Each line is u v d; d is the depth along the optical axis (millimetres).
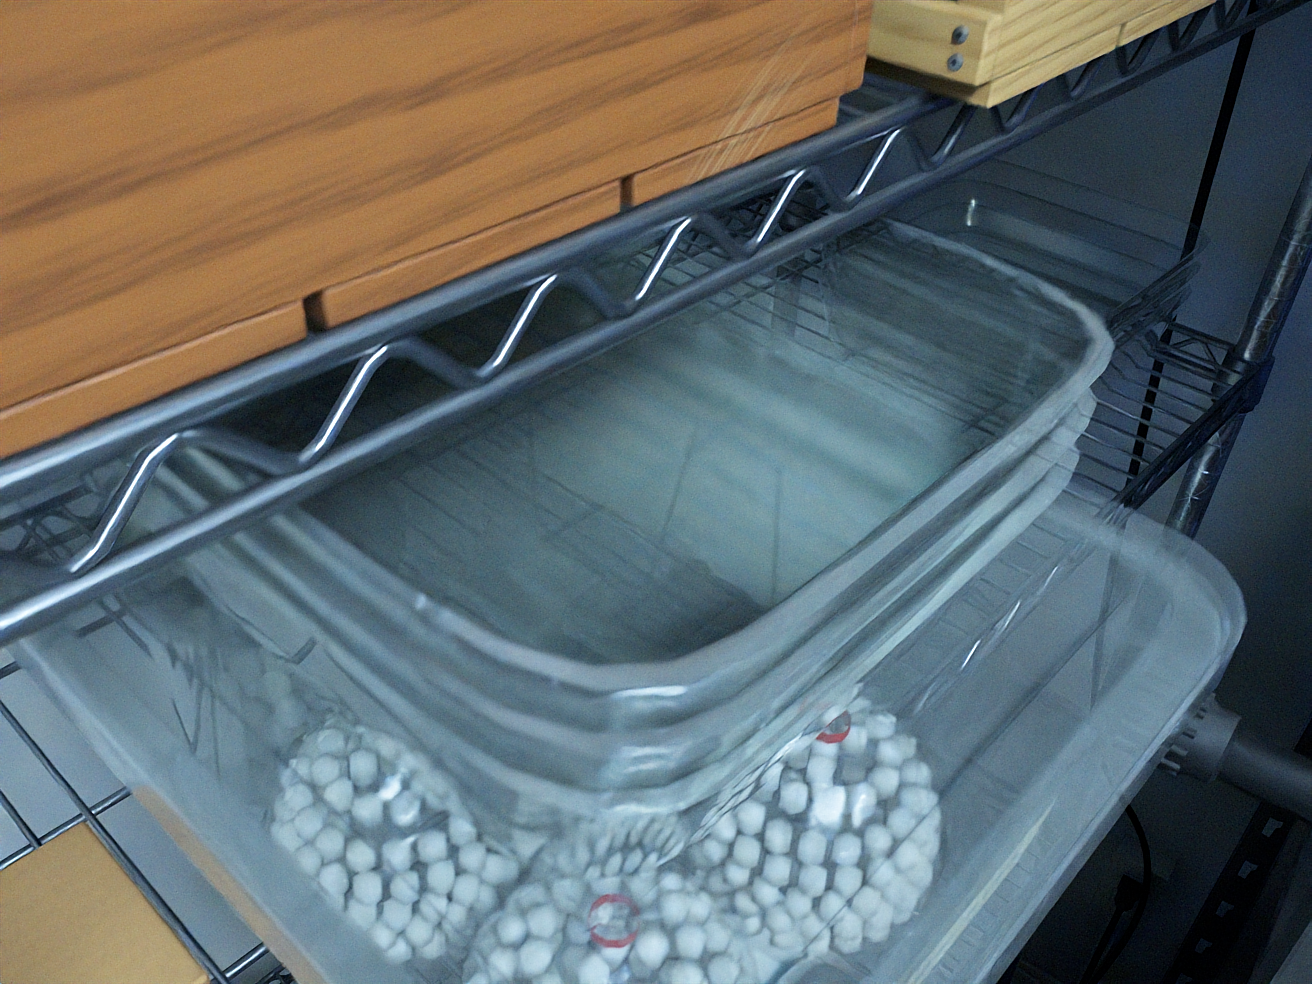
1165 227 1157
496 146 226
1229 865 1258
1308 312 1113
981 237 1281
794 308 1159
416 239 222
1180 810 1485
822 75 295
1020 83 333
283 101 189
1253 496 1232
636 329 278
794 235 317
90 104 167
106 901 344
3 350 173
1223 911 1520
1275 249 820
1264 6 510
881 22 325
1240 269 1132
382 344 223
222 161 186
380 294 221
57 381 182
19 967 327
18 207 166
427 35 203
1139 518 1325
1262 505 1230
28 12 156
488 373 250
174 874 1021
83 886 347
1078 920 1692
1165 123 1112
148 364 192
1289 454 1188
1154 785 1492
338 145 200
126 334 187
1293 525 1220
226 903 1096
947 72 318
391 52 199
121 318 185
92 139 169
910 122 332
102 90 167
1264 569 1263
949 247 1311
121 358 188
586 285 259
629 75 244
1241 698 1355
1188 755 496
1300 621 1266
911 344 1402
